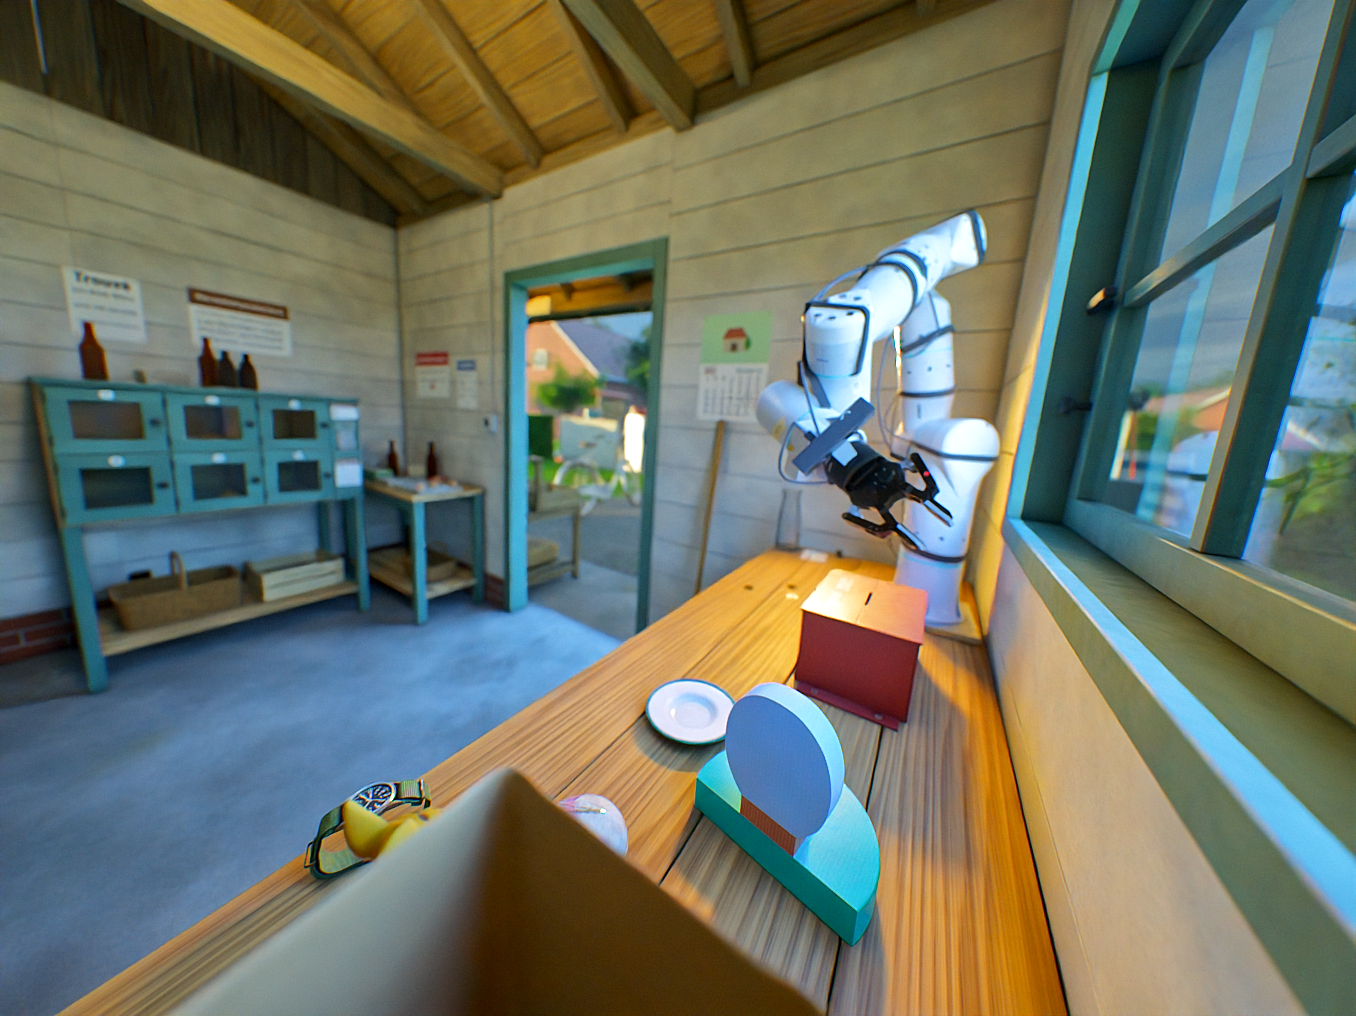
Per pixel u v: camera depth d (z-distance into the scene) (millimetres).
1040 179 1117
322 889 336
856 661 599
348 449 2338
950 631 825
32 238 1783
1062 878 342
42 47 1744
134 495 2075
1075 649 353
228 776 1391
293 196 2445
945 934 333
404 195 2607
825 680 626
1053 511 723
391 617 2484
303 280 2532
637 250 1830
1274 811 162
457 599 2770
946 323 851
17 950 935
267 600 2229
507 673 2029
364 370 2859
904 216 1291
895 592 719
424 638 2285
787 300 1509
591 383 19809
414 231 2786
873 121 1310
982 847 406
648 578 1983
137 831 1201
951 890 366
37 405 1661
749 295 1584
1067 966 311
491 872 162
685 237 1705
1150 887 233
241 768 1424
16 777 1339
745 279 1586
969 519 846
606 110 1743
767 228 1521
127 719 1600
